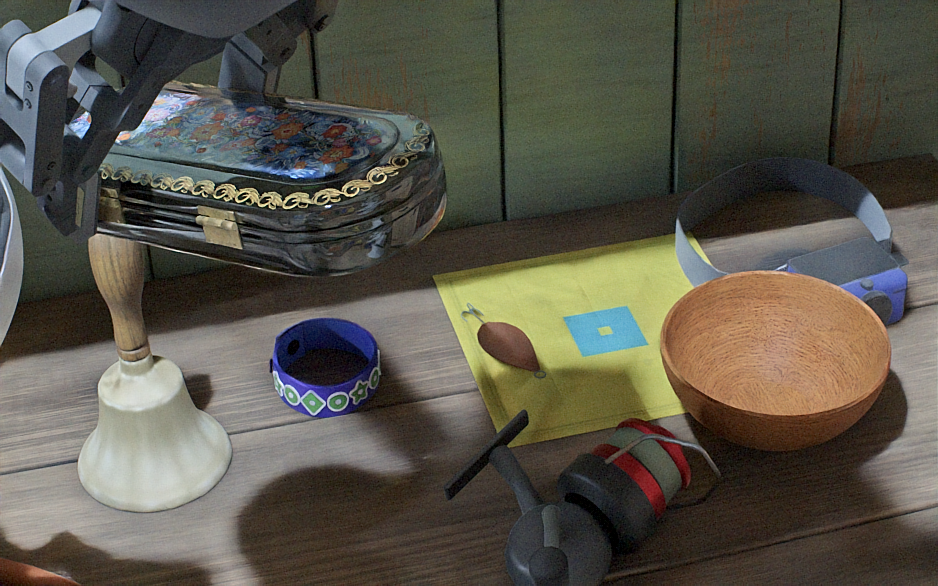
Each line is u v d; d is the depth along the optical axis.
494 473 0.895
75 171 0.570
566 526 0.813
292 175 0.566
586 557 0.800
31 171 0.550
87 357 0.986
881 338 0.892
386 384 0.958
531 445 0.912
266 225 0.561
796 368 0.933
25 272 1.027
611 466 0.817
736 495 0.875
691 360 0.922
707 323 0.934
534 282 1.030
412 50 1.009
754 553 0.840
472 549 0.850
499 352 0.972
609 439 0.843
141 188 0.590
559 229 1.076
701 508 0.868
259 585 0.834
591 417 0.928
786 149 1.113
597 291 1.020
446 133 1.046
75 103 0.579
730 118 1.089
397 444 0.916
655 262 1.042
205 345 0.992
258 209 0.560
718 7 1.042
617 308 1.006
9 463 0.912
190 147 0.599
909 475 0.881
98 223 0.615
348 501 0.881
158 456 0.877
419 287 1.031
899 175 1.116
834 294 0.923
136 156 0.603
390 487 0.889
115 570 0.844
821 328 0.932
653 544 0.848
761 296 0.939
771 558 0.837
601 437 0.915
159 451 0.876
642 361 0.965
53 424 0.938
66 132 0.576
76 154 0.569
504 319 1.001
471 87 1.032
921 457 0.892
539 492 0.882
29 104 0.529
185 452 0.884
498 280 1.033
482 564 0.842
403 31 1.000
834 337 0.927
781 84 1.084
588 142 1.074
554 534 0.777
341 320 0.973
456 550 0.850
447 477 0.894
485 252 1.058
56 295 1.041
